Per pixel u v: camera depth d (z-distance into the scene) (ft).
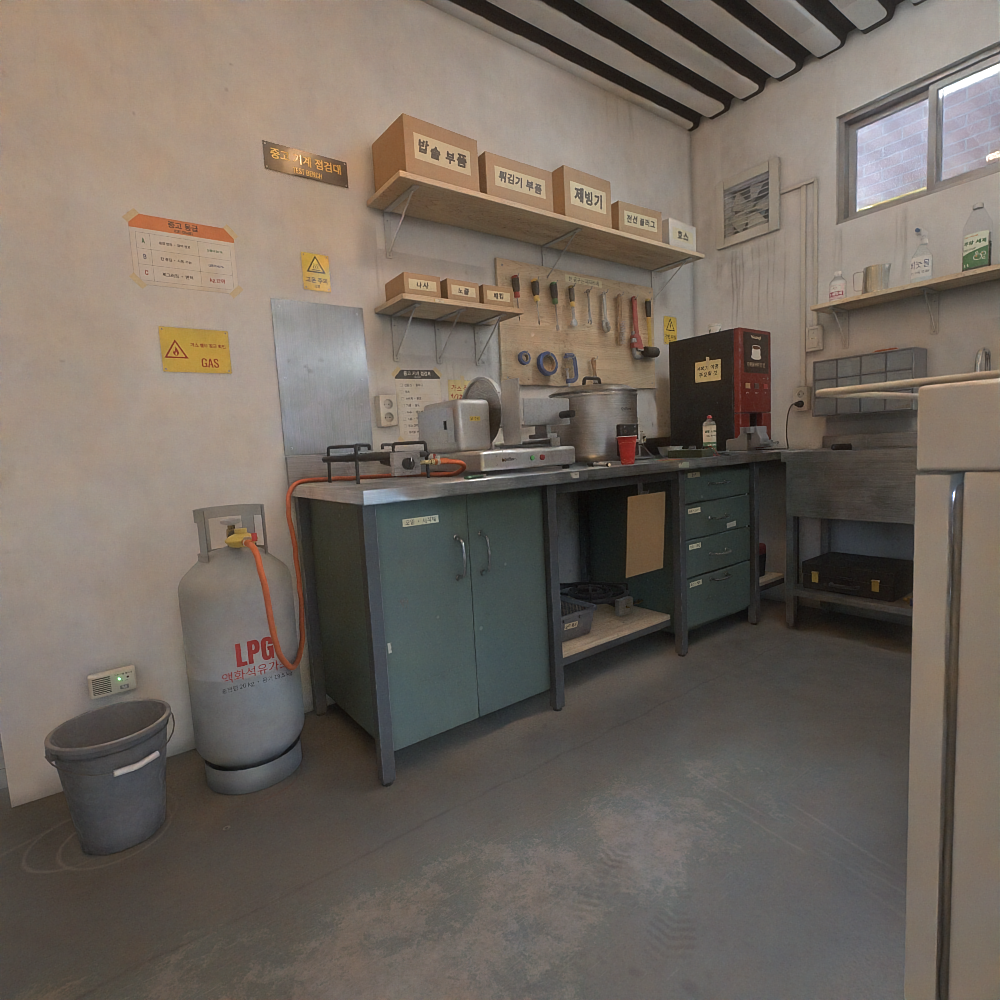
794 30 8.229
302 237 6.566
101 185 5.415
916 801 2.284
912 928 2.345
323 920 3.779
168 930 3.766
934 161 8.006
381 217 7.138
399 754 5.803
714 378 9.433
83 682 5.523
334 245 6.796
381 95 7.058
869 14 7.990
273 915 3.843
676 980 3.230
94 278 5.418
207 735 5.155
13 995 3.358
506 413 6.536
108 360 5.516
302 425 6.660
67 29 5.207
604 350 9.604
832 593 8.427
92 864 4.433
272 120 6.307
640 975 3.272
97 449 5.498
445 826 4.656
